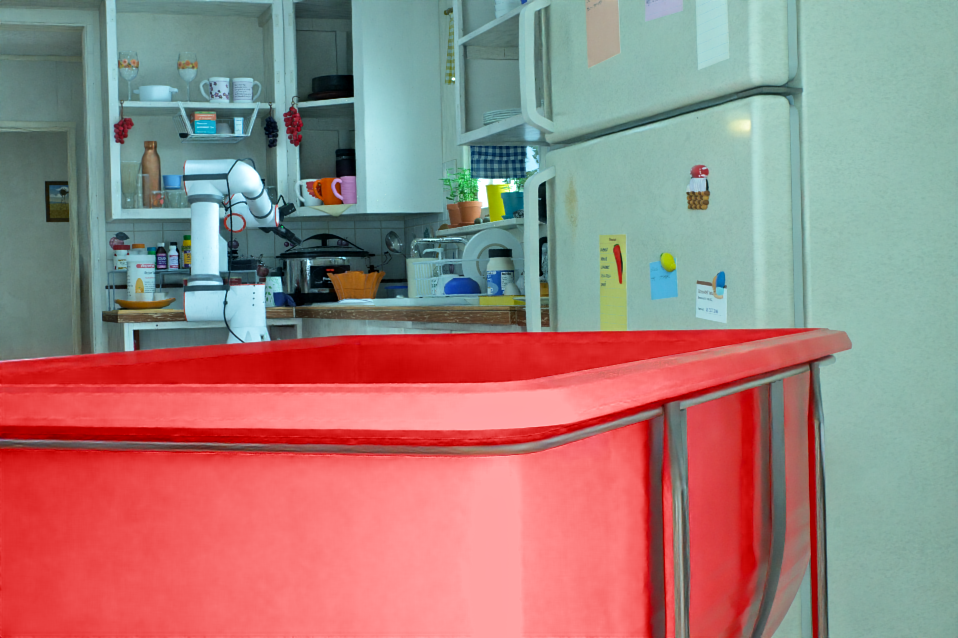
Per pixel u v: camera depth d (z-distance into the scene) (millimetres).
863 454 2003
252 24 6253
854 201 1998
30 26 6028
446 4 5830
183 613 940
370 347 1994
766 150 1957
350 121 6364
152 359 1598
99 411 914
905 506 2023
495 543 867
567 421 852
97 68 6066
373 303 4771
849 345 1725
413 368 1971
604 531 1022
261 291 5084
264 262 6270
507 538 871
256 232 6259
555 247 2627
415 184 5893
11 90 9341
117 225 6086
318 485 900
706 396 1201
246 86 5962
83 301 9478
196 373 1673
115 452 953
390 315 4330
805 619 1989
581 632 978
